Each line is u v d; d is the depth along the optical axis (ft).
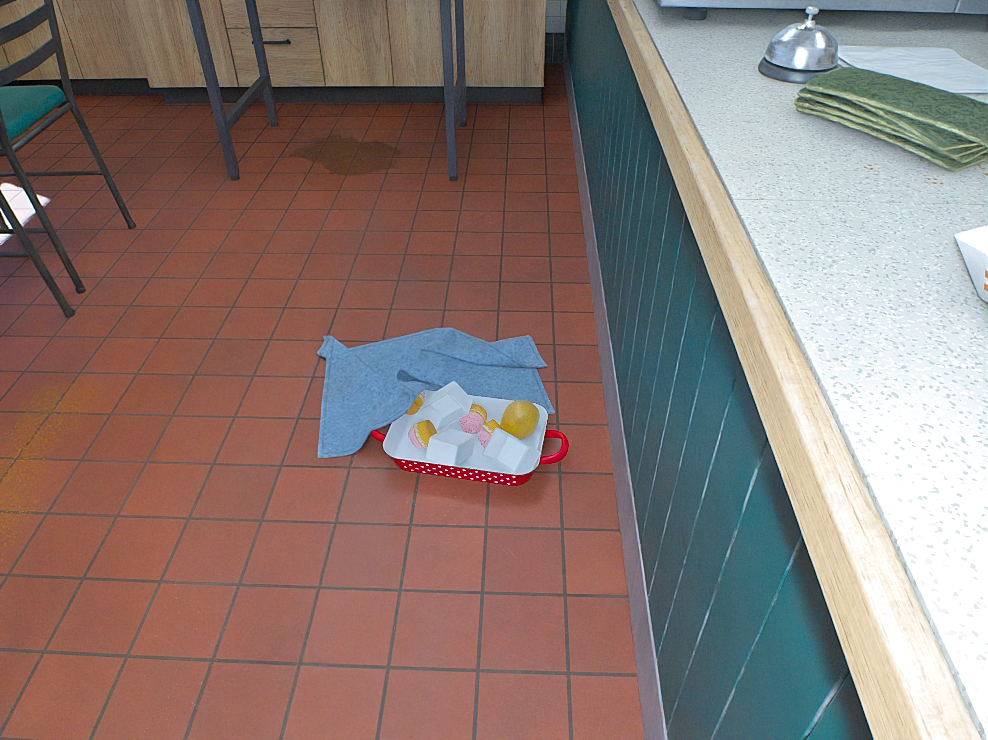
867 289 1.460
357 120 10.351
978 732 0.787
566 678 3.896
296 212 8.141
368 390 5.712
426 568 4.451
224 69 10.384
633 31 3.019
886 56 2.667
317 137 9.868
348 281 7.006
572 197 8.378
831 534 1.037
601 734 3.661
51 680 3.886
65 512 4.801
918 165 1.936
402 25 9.917
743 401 2.204
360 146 9.604
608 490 4.929
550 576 4.400
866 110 2.057
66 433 5.392
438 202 8.301
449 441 4.908
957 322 1.370
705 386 2.657
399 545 4.587
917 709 0.805
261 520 4.747
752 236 1.631
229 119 8.492
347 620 4.176
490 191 8.513
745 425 2.180
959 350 1.302
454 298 6.762
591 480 5.001
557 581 4.372
